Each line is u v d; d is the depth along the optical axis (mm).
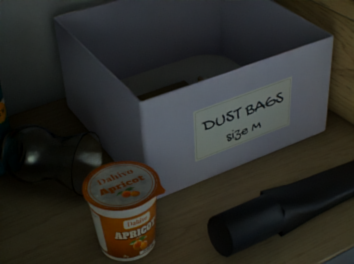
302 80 716
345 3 724
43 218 678
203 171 706
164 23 858
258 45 839
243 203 624
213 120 678
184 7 861
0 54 813
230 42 896
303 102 732
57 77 869
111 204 585
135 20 834
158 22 852
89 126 787
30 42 826
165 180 685
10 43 814
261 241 636
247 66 667
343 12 731
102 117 734
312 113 748
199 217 667
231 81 666
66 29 752
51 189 714
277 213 619
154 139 652
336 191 660
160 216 672
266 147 737
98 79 705
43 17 820
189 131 669
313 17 775
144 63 871
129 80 852
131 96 637
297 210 629
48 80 864
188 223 661
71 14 787
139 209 587
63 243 648
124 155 709
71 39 743
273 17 792
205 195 694
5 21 797
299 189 660
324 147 749
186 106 652
